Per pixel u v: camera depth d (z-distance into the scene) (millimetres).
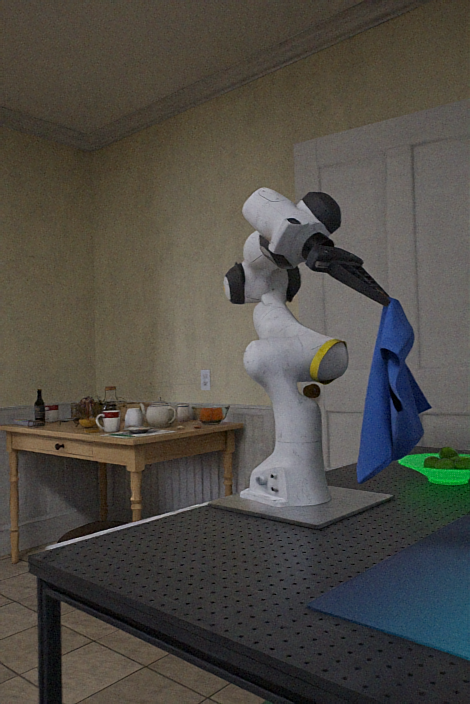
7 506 3400
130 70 3021
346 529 1164
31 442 3073
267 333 1480
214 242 3174
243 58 2933
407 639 704
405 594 830
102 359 3848
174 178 3386
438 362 2246
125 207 3687
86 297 3863
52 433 2863
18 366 3487
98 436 2613
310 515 1239
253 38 2755
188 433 2693
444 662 652
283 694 686
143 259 3571
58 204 3733
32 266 3580
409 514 1262
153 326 3509
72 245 3798
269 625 753
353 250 2434
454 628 723
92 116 3564
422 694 595
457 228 2206
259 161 2965
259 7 2517
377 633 724
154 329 3503
